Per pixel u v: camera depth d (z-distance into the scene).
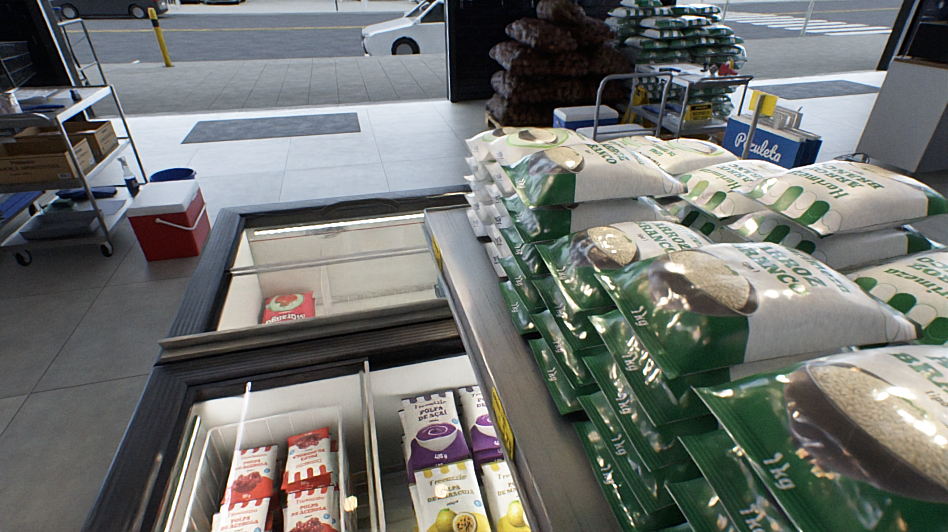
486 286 0.880
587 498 0.533
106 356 2.406
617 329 0.494
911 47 4.138
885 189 0.588
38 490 1.806
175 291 2.876
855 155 4.881
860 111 6.286
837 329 0.401
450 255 0.974
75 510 1.740
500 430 0.648
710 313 0.392
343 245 1.998
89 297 2.826
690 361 0.384
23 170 2.883
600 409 0.547
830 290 0.410
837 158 4.708
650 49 4.970
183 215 3.065
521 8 6.460
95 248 3.305
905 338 0.417
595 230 0.615
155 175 3.698
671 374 0.380
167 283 2.947
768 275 0.421
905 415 0.293
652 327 0.424
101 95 3.299
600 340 0.568
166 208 3.020
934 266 0.535
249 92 7.239
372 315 1.271
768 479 0.300
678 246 0.573
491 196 0.888
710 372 0.413
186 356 1.166
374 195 1.986
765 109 1.839
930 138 4.083
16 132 4.733
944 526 0.252
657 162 0.888
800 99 6.851
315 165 4.662
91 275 3.022
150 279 2.984
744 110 6.372
